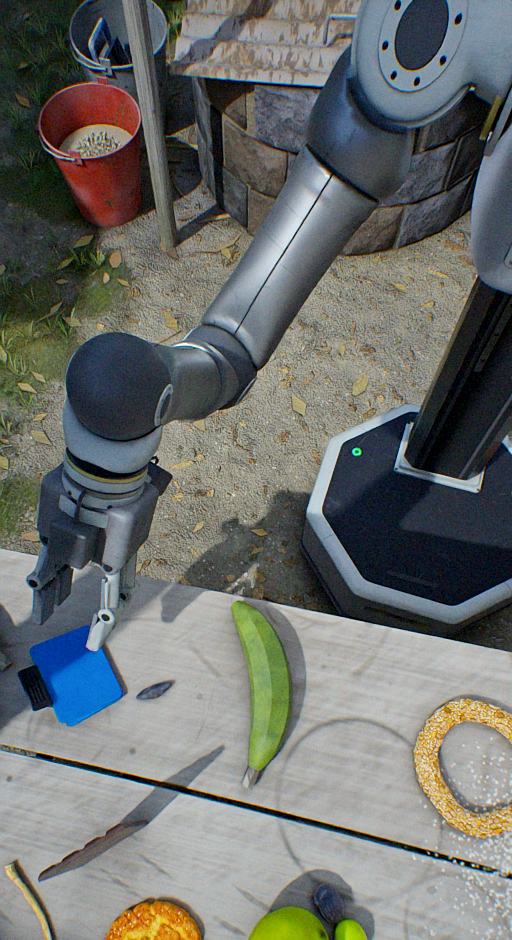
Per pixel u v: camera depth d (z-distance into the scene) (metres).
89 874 0.586
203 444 1.735
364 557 1.310
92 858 0.579
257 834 0.592
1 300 1.965
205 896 0.575
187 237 2.035
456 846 0.582
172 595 0.686
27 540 1.644
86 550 0.481
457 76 0.527
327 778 0.608
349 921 0.548
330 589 1.456
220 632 0.667
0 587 0.698
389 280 1.929
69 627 0.677
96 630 0.559
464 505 1.346
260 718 0.600
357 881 0.574
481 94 0.545
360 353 1.830
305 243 0.622
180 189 2.118
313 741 0.621
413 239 1.960
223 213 2.068
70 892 0.581
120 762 0.621
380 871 0.576
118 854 0.591
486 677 0.638
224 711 0.636
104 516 0.479
